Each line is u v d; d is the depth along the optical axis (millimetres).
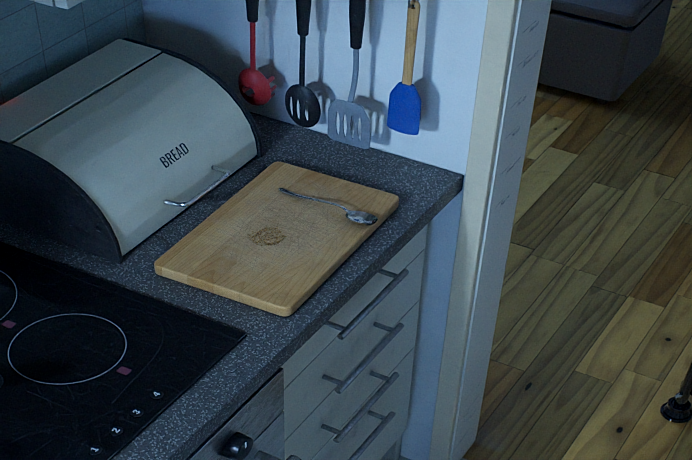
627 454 2653
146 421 1546
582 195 3451
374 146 2088
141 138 1853
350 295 1807
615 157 3615
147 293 1760
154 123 1879
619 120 3787
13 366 1623
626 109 3842
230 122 1977
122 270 1802
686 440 2690
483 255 2134
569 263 3196
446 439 2495
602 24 3661
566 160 3596
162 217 1872
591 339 2955
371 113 2043
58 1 1452
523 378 2839
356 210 1903
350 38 1881
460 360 2315
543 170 3551
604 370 2867
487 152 1956
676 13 4399
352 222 1859
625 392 2809
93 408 1563
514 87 1898
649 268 3186
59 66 2011
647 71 4045
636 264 3199
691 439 2693
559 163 3583
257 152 2047
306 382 1915
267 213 1891
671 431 2712
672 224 3347
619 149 3652
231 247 1819
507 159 2022
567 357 2901
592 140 3689
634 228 3328
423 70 1931
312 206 1909
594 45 3701
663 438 2694
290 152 2070
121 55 1985
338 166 2039
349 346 2015
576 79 3810
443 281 2221
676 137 3714
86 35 2038
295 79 2078
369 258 1838
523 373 2853
